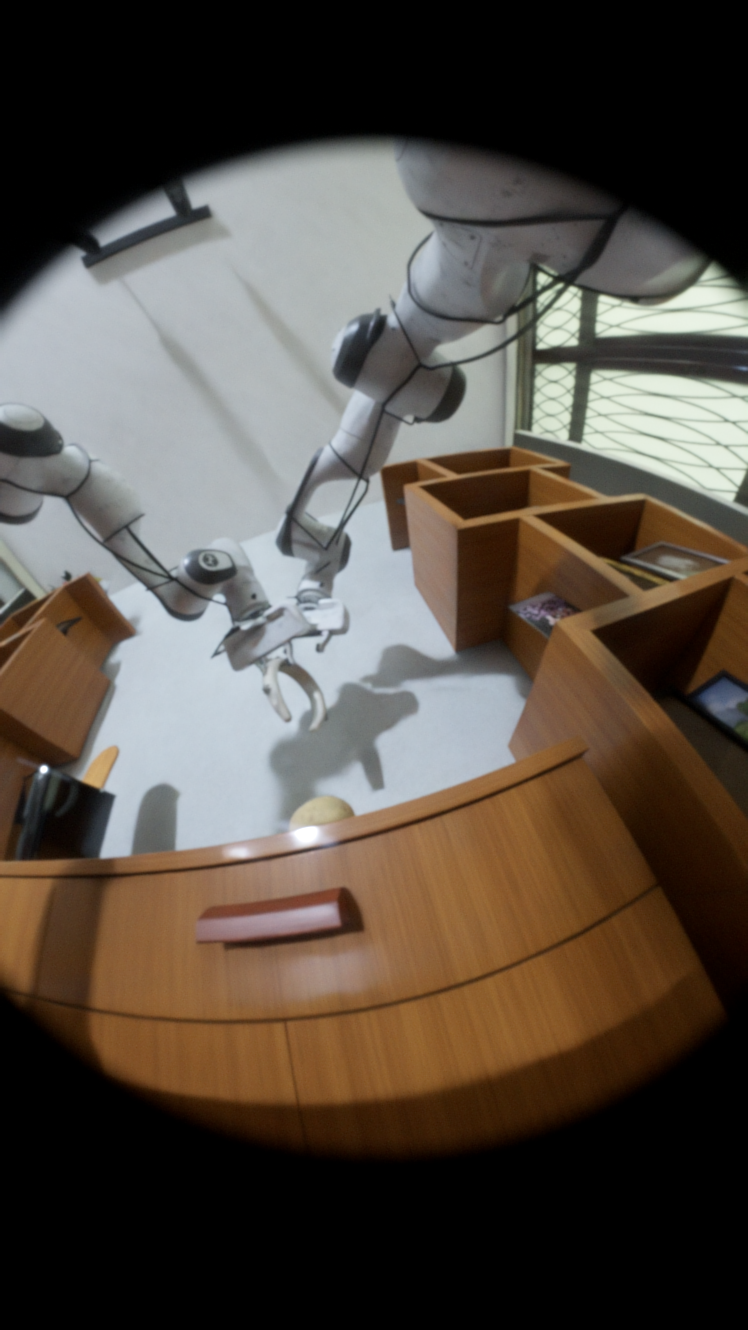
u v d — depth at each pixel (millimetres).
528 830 229
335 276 1057
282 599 1367
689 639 538
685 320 611
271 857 246
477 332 1387
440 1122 89
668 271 80
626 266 94
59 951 167
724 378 595
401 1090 108
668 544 653
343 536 639
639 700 290
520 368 1556
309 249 929
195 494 1715
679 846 227
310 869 235
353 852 242
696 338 607
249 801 717
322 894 206
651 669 575
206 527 1892
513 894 196
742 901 146
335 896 199
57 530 1498
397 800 674
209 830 667
